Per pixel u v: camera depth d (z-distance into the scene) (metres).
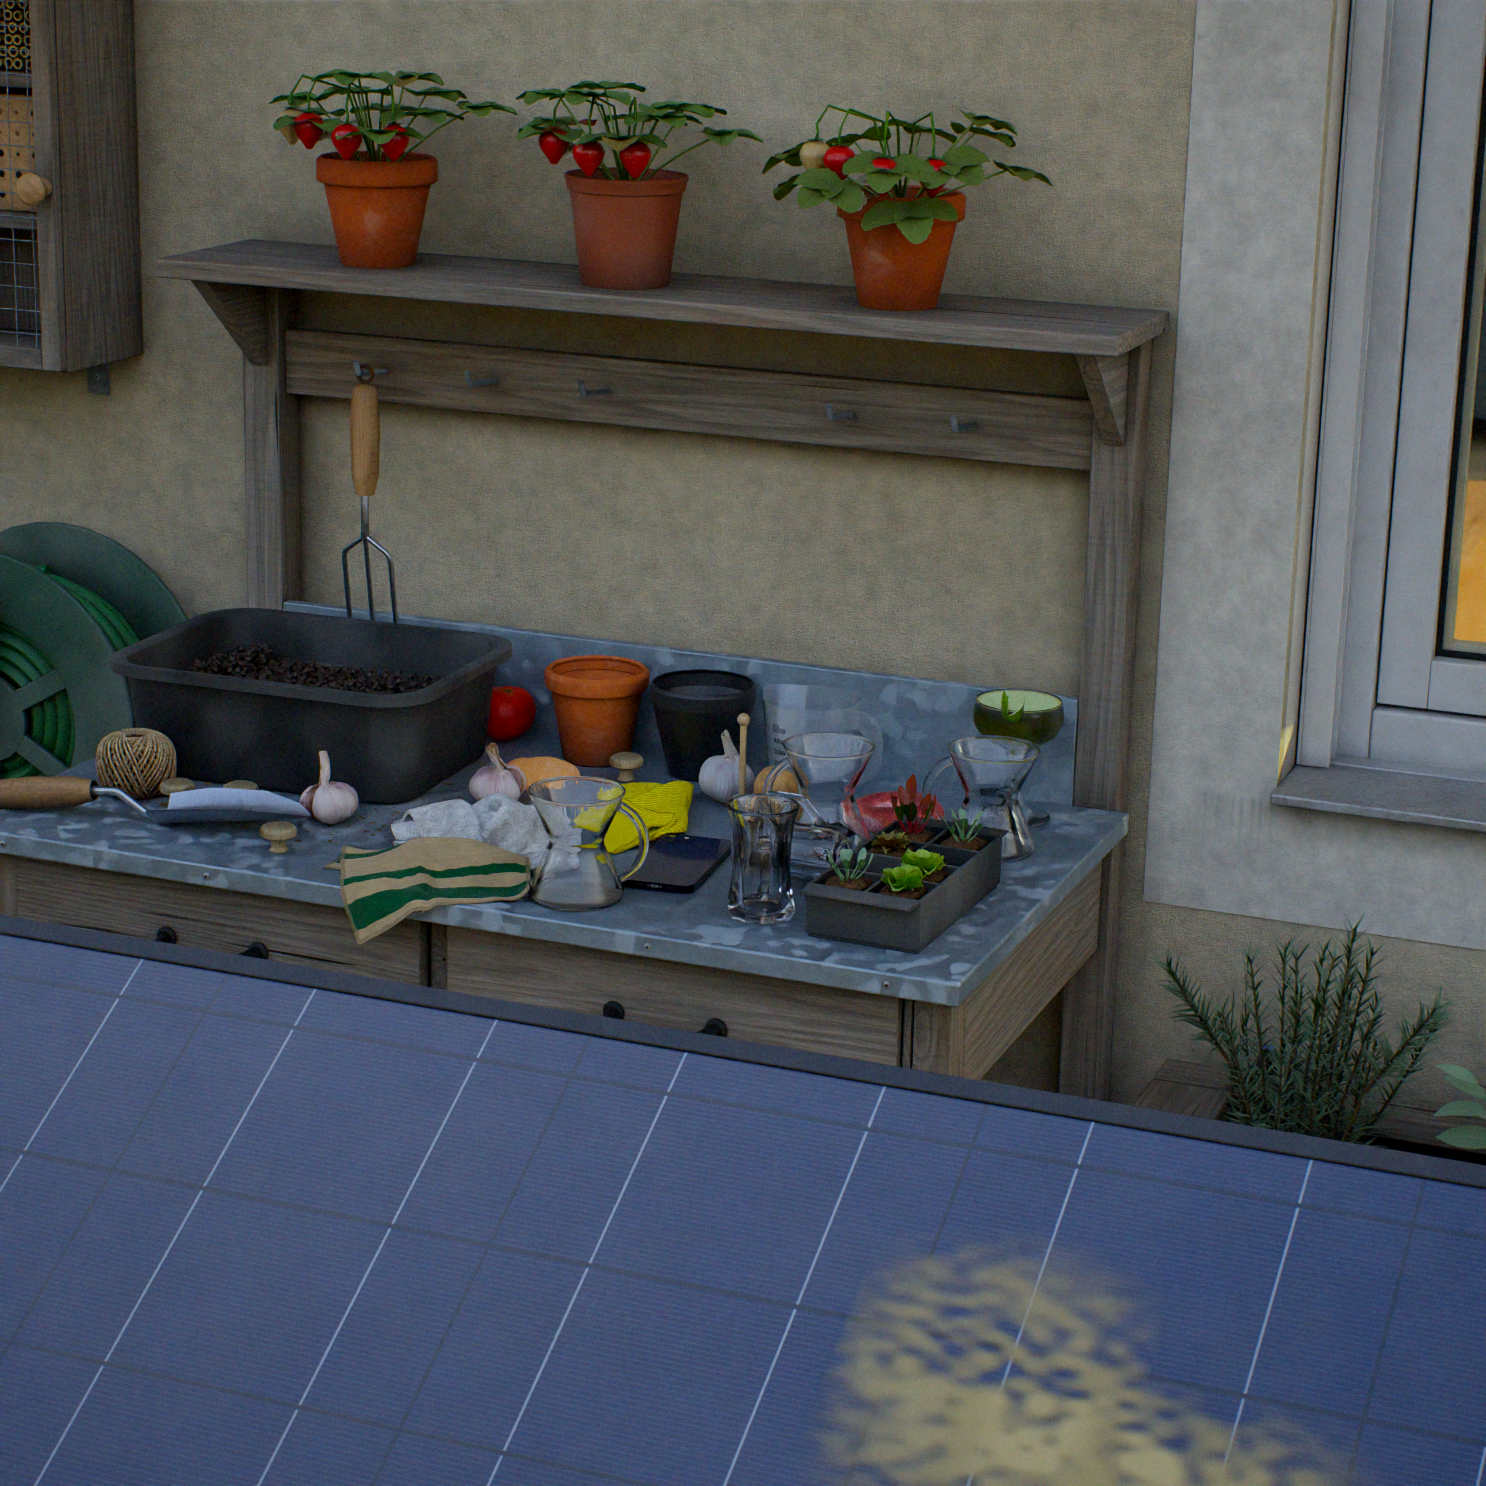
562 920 2.863
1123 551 3.151
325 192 3.449
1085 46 3.100
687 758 3.271
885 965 2.769
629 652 3.383
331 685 3.336
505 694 3.387
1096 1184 1.306
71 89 3.389
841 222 3.238
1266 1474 1.197
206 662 3.405
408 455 3.490
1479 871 3.154
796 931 2.849
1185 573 3.191
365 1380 1.298
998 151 3.158
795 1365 1.268
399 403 3.428
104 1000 1.476
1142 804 3.271
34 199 3.355
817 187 2.989
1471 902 3.165
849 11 3.180
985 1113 1.342
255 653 3.417
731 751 3.201
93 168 3.446
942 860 2.867
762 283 3.238
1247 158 3.066
